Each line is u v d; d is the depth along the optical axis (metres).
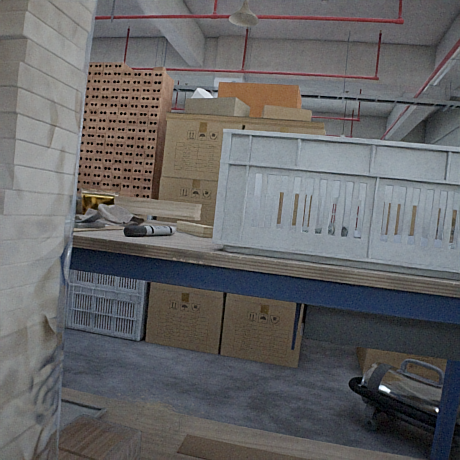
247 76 7.220
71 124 0.297
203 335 2.503
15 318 0.266
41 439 0.311
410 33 6.253
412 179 0.532
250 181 0.584
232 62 7.191
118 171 2.713
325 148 0.562
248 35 7.090
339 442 1.611
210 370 2.235
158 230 0.733
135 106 2.691
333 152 0.560
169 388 1.956
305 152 0.567
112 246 0.592
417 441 1.661
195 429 1.249
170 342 2.543
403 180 0.542
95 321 2.641
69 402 1.289
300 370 2.368
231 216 0.591
